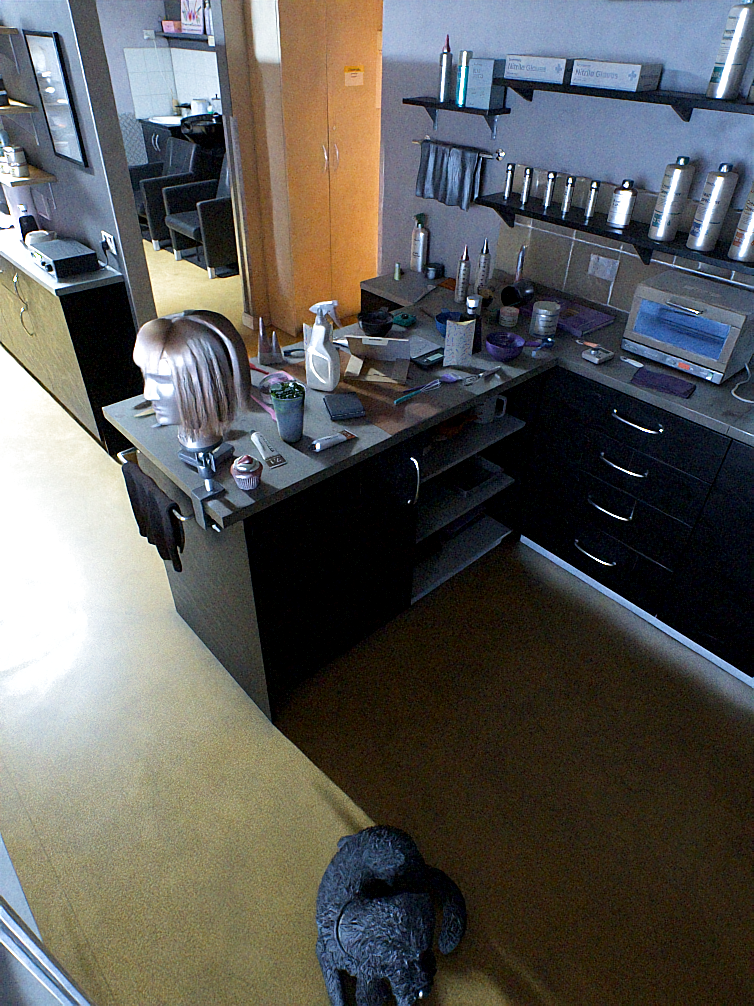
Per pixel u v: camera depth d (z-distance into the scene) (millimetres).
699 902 1627
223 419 1307
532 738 1988
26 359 3640
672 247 1945
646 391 1935
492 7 2263
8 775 1858
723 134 1895
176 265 5503
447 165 2572
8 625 2304
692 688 2148
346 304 4511
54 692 2085
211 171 5976
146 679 2133
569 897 1632
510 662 2219
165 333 1194
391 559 2035
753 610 1961
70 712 2028
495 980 1488
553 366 2126
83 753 1918
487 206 2383
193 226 5053
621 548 2249
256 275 4269
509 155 2449
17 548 2629
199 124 5673
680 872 1684
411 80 2646
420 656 2232
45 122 2764
